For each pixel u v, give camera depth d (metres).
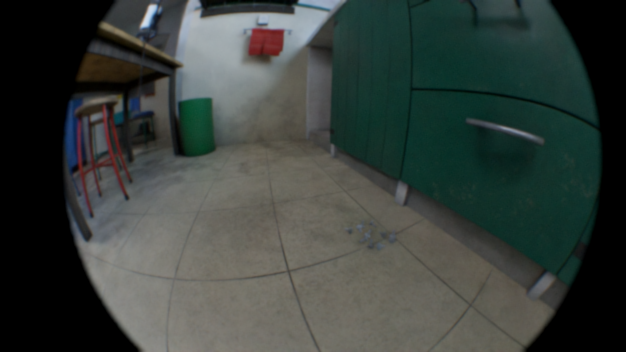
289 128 1.383
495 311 0.090
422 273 0.234
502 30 0.108
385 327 0.145
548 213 0.081
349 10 0.531
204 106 0.832
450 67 0.248
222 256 0.249
